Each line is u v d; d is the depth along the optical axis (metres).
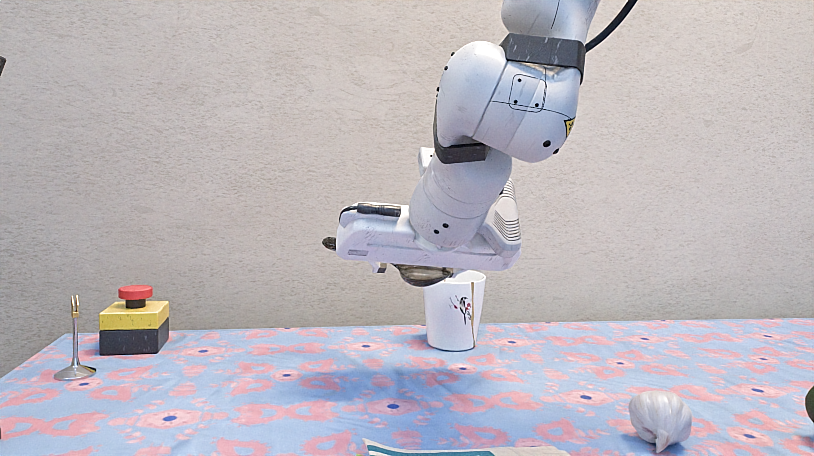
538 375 0.695
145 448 0.485
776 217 1.149
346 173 0.981
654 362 0.762
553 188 1.055
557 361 0.752
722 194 1.122
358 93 0.972
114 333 0.724
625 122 1.070
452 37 0.994
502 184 0.496
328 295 0.994
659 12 1.063
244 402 0.587
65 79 0.887
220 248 0.952
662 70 1.074
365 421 0.548
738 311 1.152
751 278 1.151
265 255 0.967
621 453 0.500
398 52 0.979
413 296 1.023
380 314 1.014
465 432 0.531
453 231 0.543
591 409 0.595
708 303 1.137
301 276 0.982
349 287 0.999
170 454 0.476
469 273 0.837
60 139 0.893
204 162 0.936
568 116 0.414
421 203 0.543
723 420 0.580
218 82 0.929
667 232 1.107
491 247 0.578
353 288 1.001
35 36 0.875
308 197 0.972
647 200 1.093
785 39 1.116
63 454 0.473
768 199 1.142
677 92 1.084
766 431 0.558
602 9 1.041
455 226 0.537
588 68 1.046
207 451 0.482
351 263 0.996
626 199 1.084
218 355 0.736
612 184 1.076
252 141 0.947
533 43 0.414
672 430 0.498
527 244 1.055
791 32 1.117
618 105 1.064
